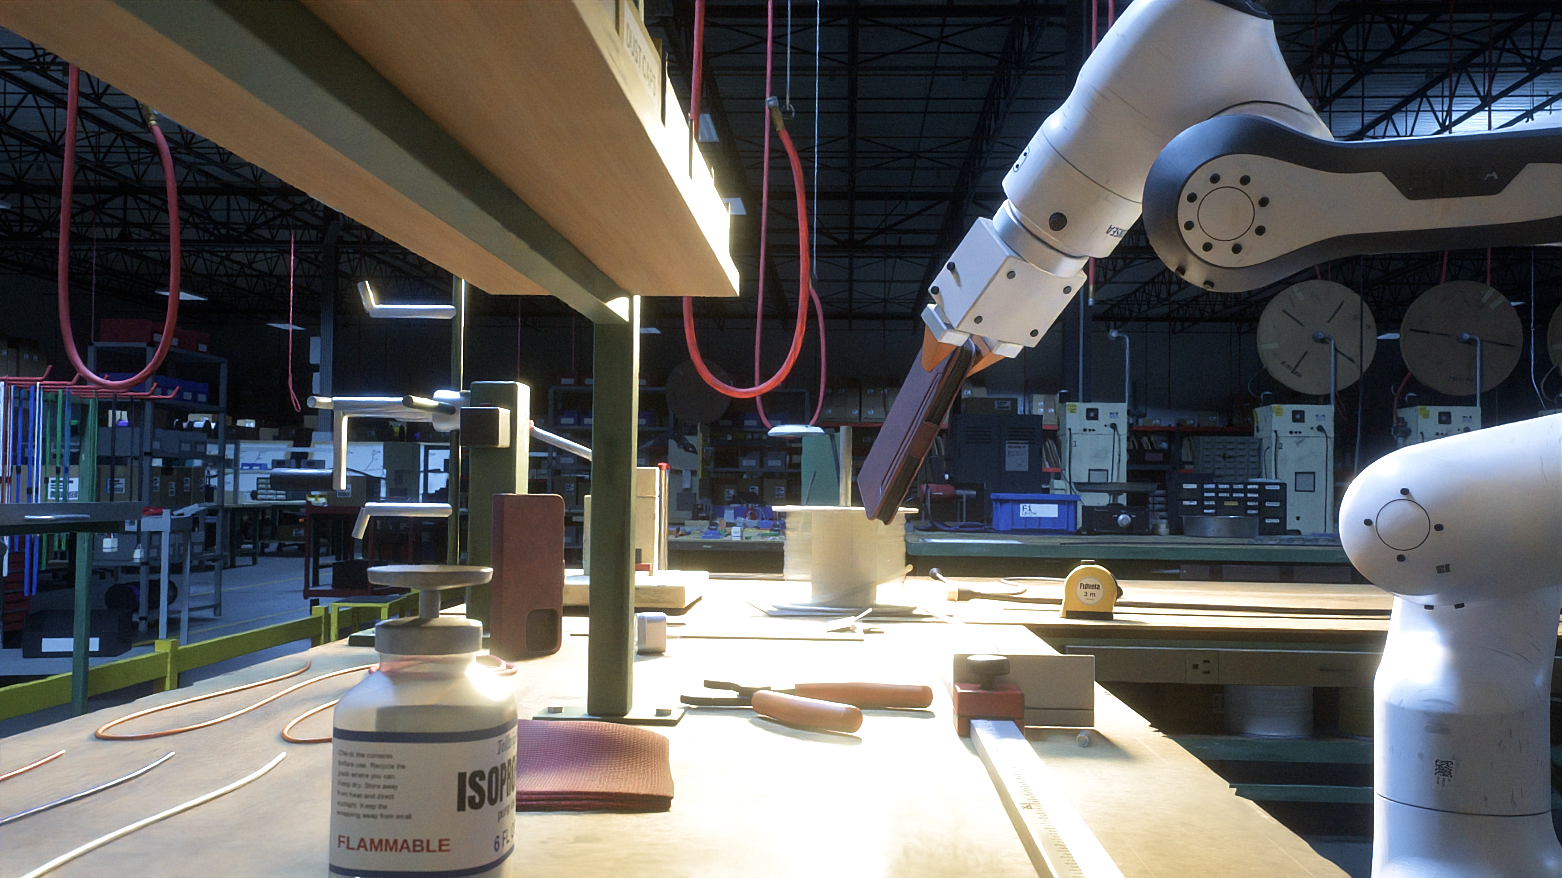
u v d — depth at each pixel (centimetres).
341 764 55.2
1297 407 741.6
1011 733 88.8
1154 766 85.2
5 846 63.6
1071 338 1089.0
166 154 274.3
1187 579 419.5
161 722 96.4
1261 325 752.2
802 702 96.6
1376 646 176.0
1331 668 174.3
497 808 56.4
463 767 55.0
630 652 99.7
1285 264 81.3
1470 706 96.5
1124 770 83.8
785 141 269.1
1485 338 746.9
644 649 138.1
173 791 75.0
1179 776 82.3
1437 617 103.5
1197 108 88.7
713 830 67.5
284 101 42.8
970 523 547.4
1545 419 95.3
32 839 64.8
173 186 274.2
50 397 419.2
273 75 40.1
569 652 139.5
